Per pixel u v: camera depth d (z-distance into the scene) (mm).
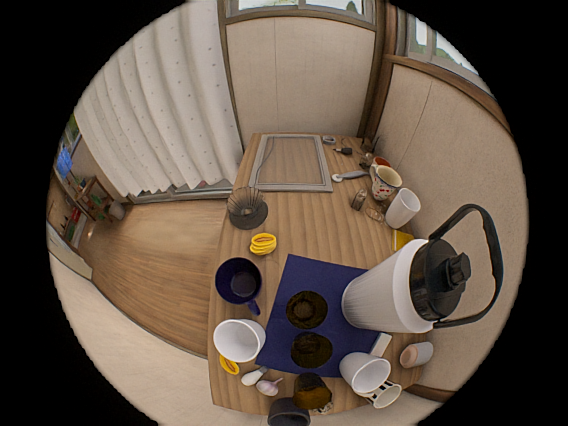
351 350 284
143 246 1130
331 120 771
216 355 275
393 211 429
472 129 119
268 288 385
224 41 318
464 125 144
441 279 114
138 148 725
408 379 176
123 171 894
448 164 262
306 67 501
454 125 185
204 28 186
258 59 456
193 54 302
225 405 172
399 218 415
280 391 224
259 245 411
